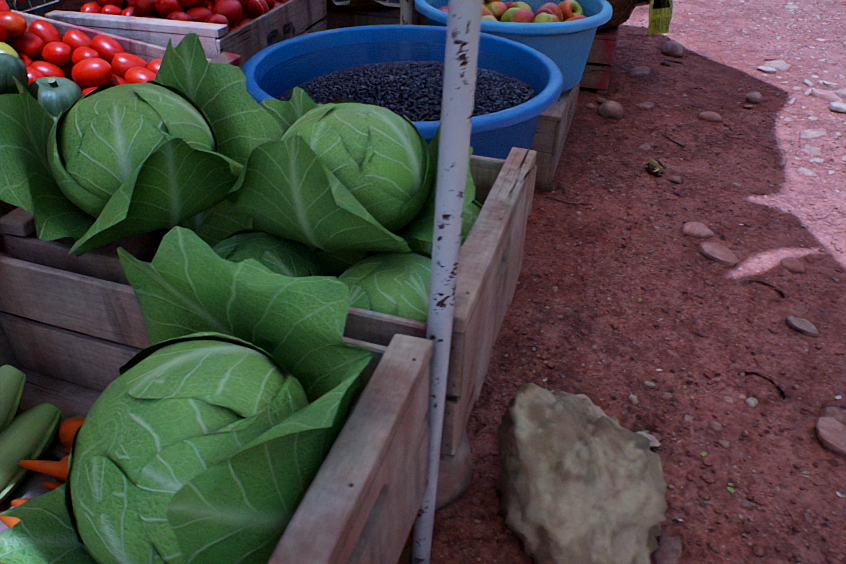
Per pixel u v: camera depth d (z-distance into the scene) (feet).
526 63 4.820
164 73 3.063
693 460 3.565
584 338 4.388
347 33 5.184
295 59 4.952
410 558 3.050
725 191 6.165
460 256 2.570
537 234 5.455
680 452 3.615
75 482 1.779
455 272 2.086
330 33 5.114
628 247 5.321
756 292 4.829
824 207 5.940
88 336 2.758
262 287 2.063
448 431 2.586
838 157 6.849
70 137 2.540
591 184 6.192
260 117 3.013
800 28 11.157
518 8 6.098
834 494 3.389
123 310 2.541
